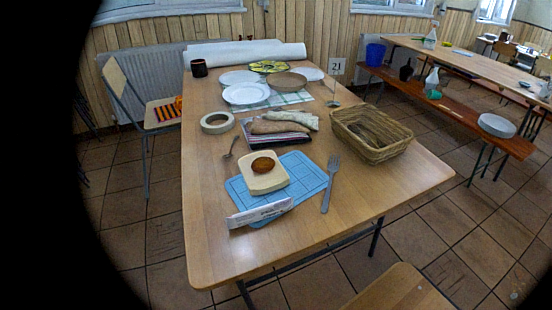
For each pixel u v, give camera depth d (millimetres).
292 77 1186
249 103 898
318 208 544
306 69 1292
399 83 2067
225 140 727
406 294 631
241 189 566
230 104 920
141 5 1527
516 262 1147
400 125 766
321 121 876
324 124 860
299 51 1454
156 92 1734
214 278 384
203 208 509
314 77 1209
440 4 2885
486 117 1538
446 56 1988
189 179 576
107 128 1721
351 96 1091
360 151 692
